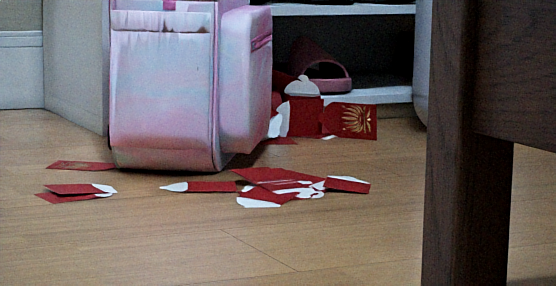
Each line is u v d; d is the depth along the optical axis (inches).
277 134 78.73
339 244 54.12
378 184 66.91
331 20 99.96
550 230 57.42
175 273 49.12
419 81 83.13
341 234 55.88
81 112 83.67
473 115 41.76
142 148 67.46
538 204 62.82
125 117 66.78
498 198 42.97
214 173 68.97
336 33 100.36
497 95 40.51
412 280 48.82
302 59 89.84
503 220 43.22
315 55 90.03
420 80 83.00
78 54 83.46
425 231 43.92
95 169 69.12
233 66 67.72
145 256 51.54
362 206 61.57
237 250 52.78
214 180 67.09
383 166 71.98
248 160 72.97
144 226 56.62
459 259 42.67
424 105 82.88
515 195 64.84
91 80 81.37
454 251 42.55
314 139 80.61
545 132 38.46
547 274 50.06
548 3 37.95
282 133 80.90
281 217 58.90
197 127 66.63
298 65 89.61
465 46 41.33
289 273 49.45
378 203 62.31
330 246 53.75
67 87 86.09
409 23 103.21
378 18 101.83
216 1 66.47
